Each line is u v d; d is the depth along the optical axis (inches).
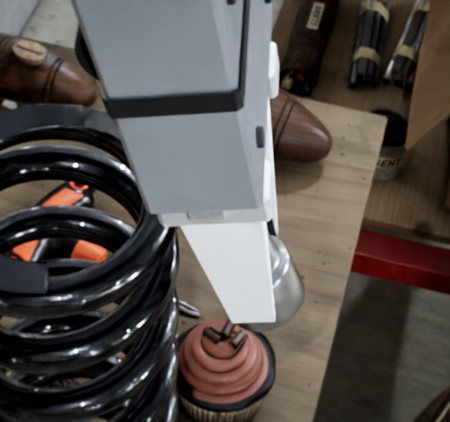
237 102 10.56
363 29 64.86
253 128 11.48
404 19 66.55
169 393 18.19
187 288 29.34
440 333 65.26
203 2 9.61
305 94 61.65
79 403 16.49
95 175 16.92
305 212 31.29
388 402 62.01
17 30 80.65
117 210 31.03
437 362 63.91
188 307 28.82
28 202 31.09
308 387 27.50
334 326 28.74
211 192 11.74
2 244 17.44
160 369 18.24
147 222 15.14
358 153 32.91
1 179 16.50
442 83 54.66
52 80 32.60
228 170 11.43
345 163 32.62
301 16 63.70
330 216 31.23
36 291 14.22
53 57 32.93
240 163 11.33
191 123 10.88
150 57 10.18
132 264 14.73
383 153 56.38
